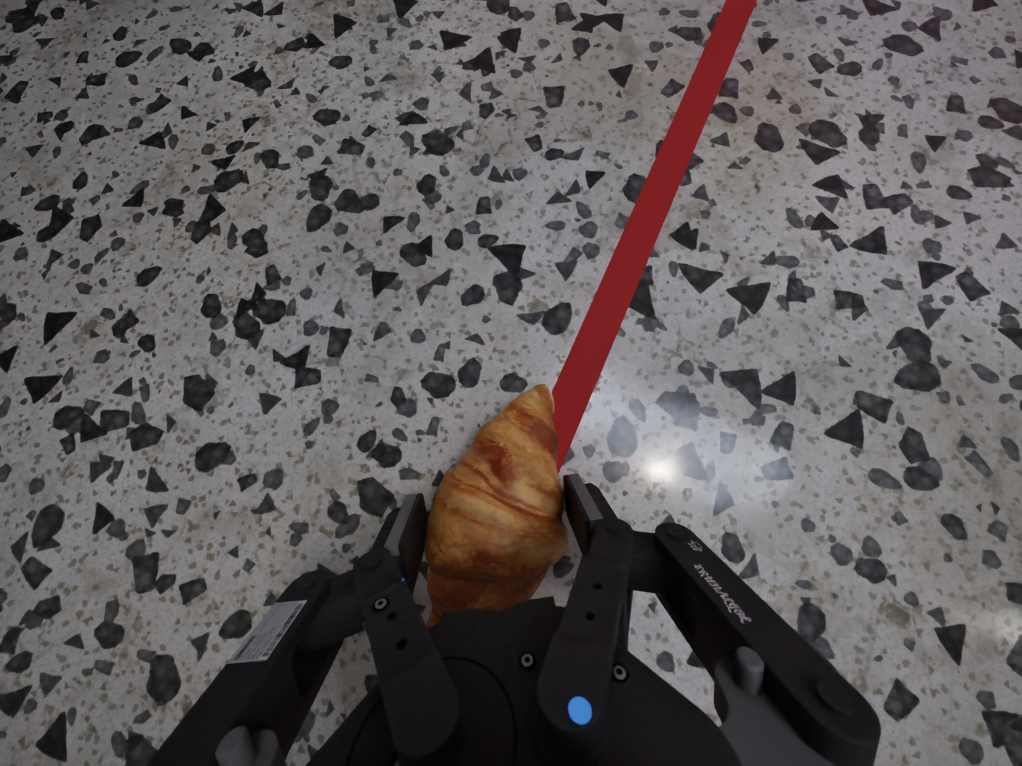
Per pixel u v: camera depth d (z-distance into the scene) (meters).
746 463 0.171
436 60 0.243
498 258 0.204
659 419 0.178
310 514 0.176
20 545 0.180
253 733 0.071
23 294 0.215
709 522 0.166
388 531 0.131
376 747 0.062
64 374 0.201
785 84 0.222
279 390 0.192
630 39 0.238
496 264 0.203
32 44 0.268
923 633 0.151
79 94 0.253
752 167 0.210
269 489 0.180
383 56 0.246
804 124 0.215
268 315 0.203
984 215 0.195
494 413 0.183
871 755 0.056
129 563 0.175
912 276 0.189
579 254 0.202
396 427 0.184
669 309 0.191
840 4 0.236
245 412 0.190
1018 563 0.155
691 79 0.227
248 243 0.215
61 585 0.174
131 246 0.219
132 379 0.198
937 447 0.168
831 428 0.173
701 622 0.089
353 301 0.202
